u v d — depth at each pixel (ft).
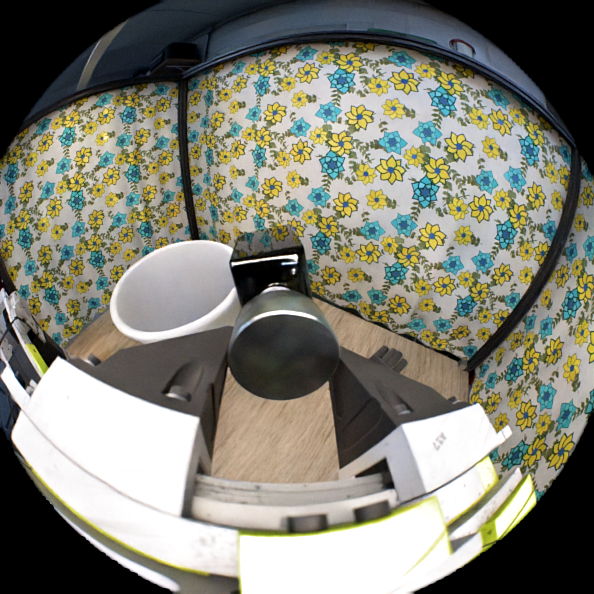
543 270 0.744
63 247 1.212
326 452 1.222
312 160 1.565
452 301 1.585
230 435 1.271
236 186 2.127
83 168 1.045
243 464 1.112
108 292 2.004
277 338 0.213
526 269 0.952
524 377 0.786
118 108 0.961
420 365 1.801
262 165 1.826
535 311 0.906
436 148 0.981
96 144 1.028
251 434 1.300
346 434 0.204
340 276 2.160
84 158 0.986
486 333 1.489
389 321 2.135
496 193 0.884
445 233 1.308
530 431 0.429
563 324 0.467
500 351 1.327
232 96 1.433
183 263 1.589
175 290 1.675
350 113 1.161
